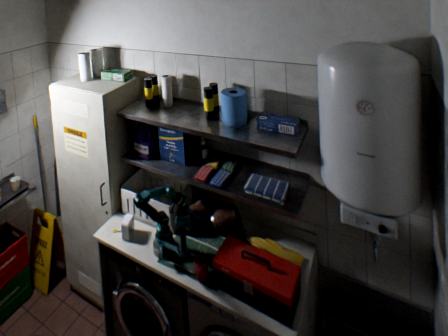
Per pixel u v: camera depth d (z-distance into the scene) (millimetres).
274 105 2142
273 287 1633
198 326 1944
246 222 2279
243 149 2293
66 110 2609
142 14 2669
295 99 2064
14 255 2695
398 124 1439
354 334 1938
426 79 1692
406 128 1444
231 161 2265
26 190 2800
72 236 2730
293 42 2037
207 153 2338
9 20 3032
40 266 2885
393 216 1489
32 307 2718
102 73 2735
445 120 1335
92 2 2972
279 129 1953
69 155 2649
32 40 3230
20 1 3128
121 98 2552
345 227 1976
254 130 2013
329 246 2037
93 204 2544
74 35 3149
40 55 3304
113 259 2226
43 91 3327
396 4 1731
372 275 1920
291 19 2031
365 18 1814
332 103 1585
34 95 3241
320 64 1657
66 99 2602
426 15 1667
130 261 2177
